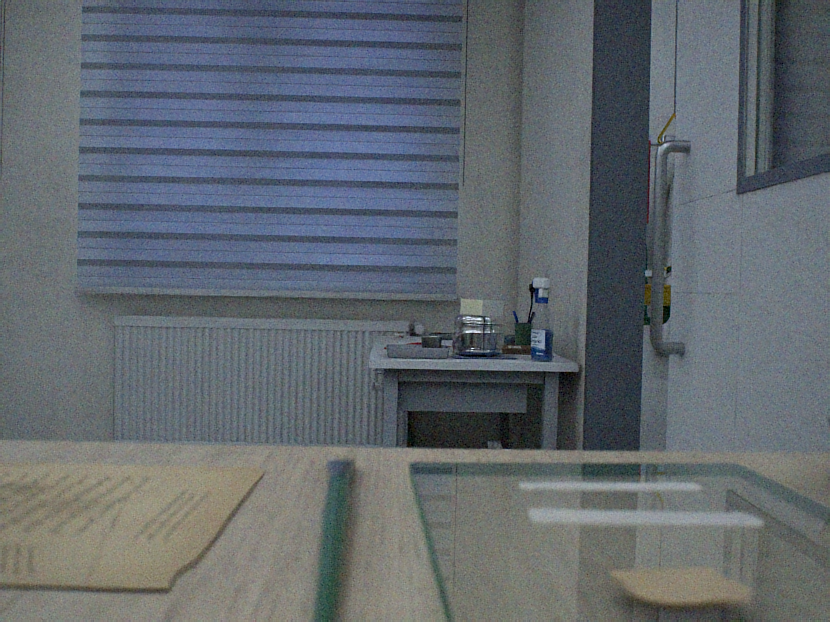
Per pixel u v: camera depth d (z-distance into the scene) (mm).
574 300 2718
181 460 385
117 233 4025
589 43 2570
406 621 206
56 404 3917
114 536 265
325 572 224
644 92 2462
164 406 3809
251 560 249
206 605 213
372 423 3843
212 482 341
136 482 338
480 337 2695
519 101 3946
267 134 4017
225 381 3820
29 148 3875
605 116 2460
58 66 3868
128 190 4003
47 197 3885
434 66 3950
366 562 250
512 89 3943
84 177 3888
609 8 2451
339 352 3828
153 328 3801
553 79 3151
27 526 273
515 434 3915
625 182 2468
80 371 3916
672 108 3972
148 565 239
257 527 283
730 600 205
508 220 3962
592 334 2479
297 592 224
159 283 3883
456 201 3951
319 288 3942
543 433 2630
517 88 3944
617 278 2476
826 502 331
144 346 3800
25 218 3885
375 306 3954
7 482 332
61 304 3903
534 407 3421
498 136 3948
